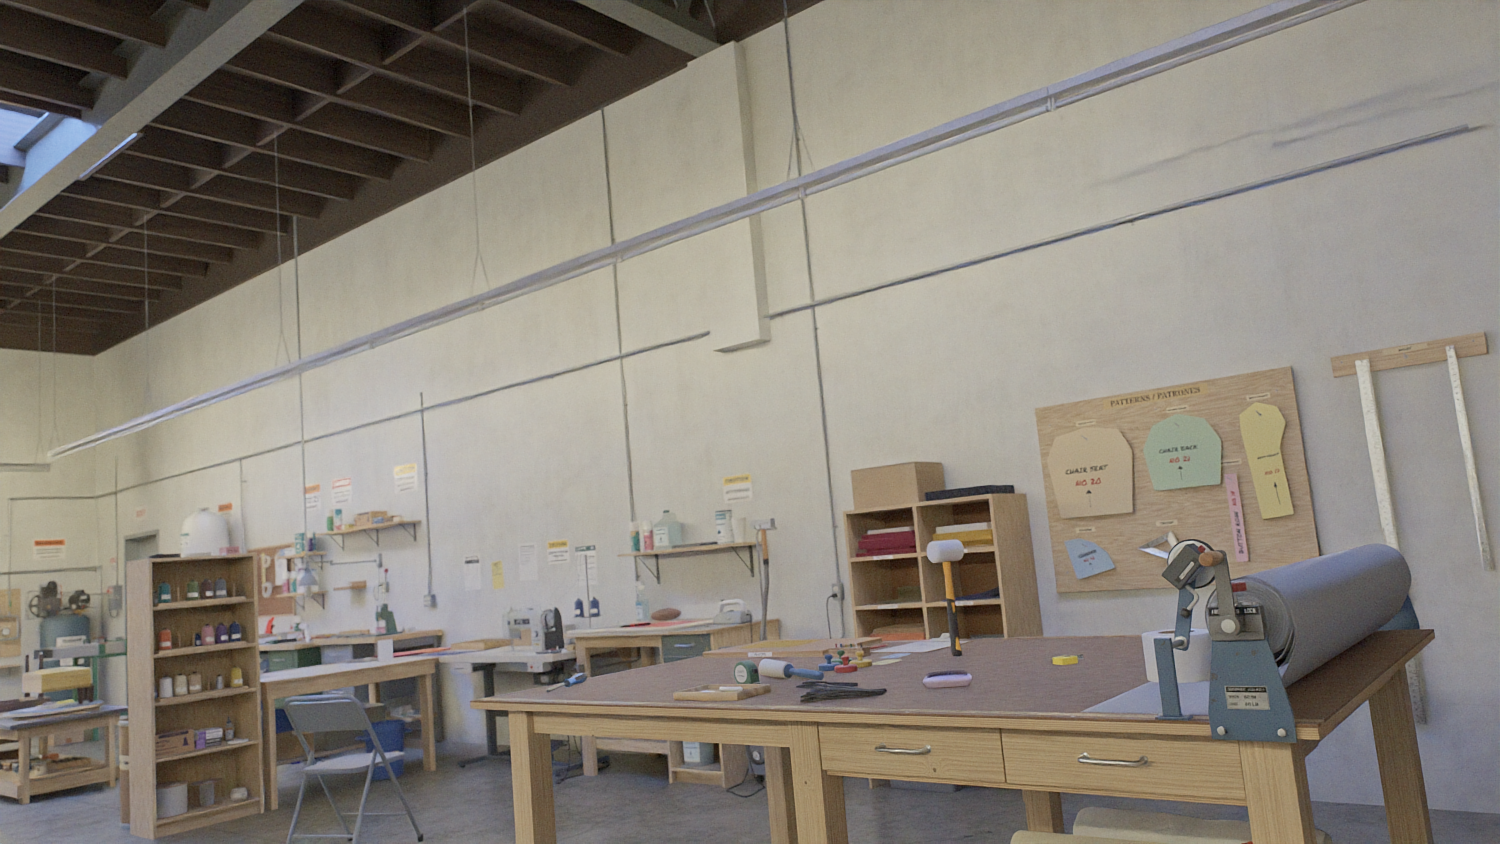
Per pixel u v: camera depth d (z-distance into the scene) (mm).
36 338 13220
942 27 5929
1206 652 2389
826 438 6320
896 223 6069
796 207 6533
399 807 6147
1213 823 2953
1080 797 5007
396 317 9303
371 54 7259
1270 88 4827
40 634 12545
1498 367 4244
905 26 6084
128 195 9387
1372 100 4565
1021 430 5531
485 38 7274
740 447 6742
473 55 7809
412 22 6817
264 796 6862
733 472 6770
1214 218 4960
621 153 7554
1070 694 2359
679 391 7100
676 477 7086
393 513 9210
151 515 12416
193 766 6362
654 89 7367
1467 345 4296
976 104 5774
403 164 9240
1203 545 2045
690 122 7135
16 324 12825
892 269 6074
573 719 3151
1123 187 5240
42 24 6802
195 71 6548
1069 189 5418
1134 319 5179
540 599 7920
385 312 9418
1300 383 4699
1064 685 2503
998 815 4815
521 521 8098
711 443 6899
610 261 5654
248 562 6549
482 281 8532
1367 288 4548
